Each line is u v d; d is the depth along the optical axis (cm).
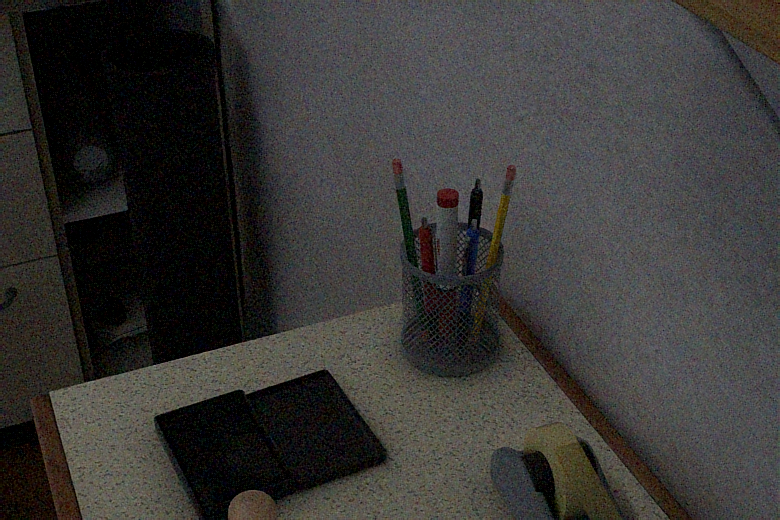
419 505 80.7
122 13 243.5
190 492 79.8
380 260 135.1
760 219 66.7
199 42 170.4
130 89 161.2
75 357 205.9
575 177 86.4
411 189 119.9
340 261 150.9
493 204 101.4
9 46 171.9
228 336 189.5
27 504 206.2
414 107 113.8
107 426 87.8
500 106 95.6
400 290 130.7
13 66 173.7
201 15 183.4
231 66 184.0
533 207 94.2
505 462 78.7
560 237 90.9
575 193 86.9
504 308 99.9
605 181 82.4
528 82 89.9
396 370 93.1
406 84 114.4
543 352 94.8
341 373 92.9
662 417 82.4
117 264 249.1
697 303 74.9
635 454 84.8
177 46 172.9
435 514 80.0
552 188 90.3
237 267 212.0
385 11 115.2
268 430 86.8
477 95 99.3
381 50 118.8
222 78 192.2
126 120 164.8
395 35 114.1
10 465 214.5
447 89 105.1
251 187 190.4
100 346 221.2
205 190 172.6
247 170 190.3
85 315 230.4
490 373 92.7
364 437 86.1
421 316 93.9
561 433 76.3
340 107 136.0
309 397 90.0
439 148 110.2
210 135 169.5
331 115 140.0
